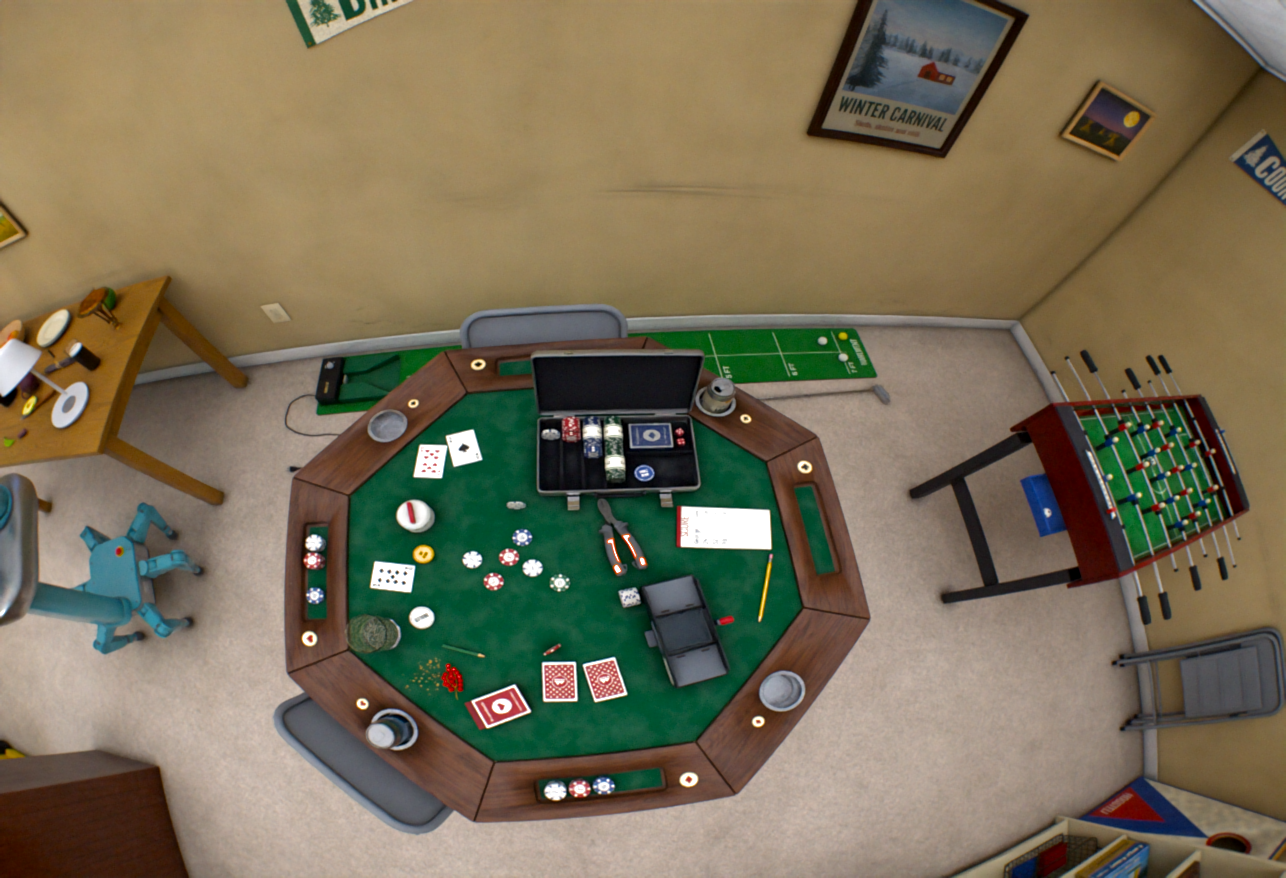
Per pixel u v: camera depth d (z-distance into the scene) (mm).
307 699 895
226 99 834
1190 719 1161
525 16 843
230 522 1681
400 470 1074
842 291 2100
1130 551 1021
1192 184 1114
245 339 1837
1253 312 1030
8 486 775
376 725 759
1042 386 2329
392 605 940
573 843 1288
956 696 1585
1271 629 920
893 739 1506
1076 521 1115
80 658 1292
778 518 1092
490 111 1109
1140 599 957
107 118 701
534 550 1020
